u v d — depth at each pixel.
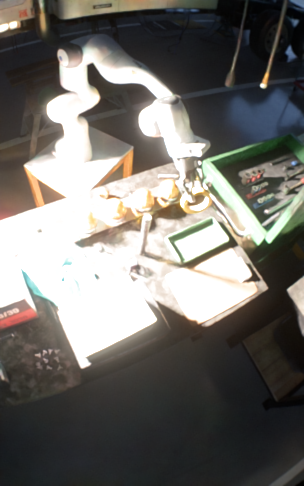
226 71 4.064
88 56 0.962
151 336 0.867
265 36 3.919
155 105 0.855
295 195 1.501
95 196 1.361
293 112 3.508
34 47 4.536
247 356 1.751
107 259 1.175
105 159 1.570
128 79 0.955
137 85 3.684
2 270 0.907
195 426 1.473
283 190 1.497
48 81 3.493
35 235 1.238
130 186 1.396
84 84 1.209
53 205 1.331
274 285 2.070
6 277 0.893
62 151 1.541
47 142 3.015
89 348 0.741
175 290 1.091
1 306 0.834
